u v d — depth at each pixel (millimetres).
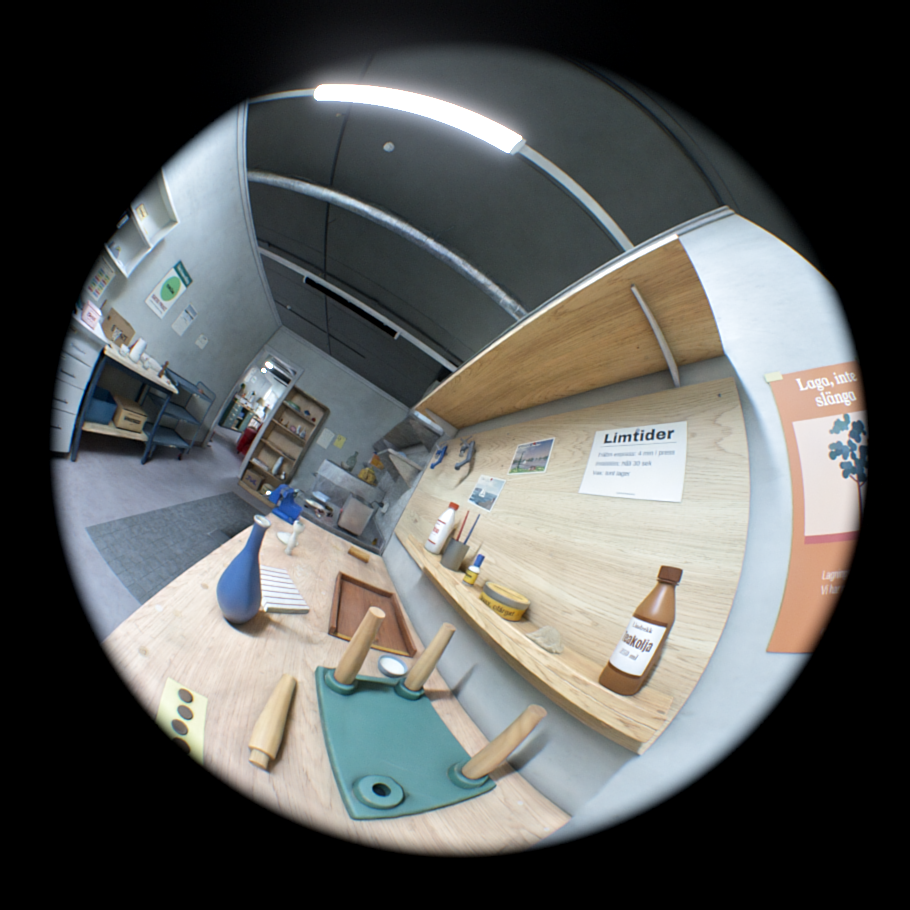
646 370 404
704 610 123
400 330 2468
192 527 975
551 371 588
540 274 1698
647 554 244
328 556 800
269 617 289
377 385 6104
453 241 1702
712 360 256
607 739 88
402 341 3730
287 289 3264
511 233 1420
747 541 120
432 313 2829
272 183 680
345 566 808
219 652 120
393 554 1103
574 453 491
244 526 1713
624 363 429
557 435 573
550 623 303
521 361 613
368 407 3804
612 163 451
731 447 182
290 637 278
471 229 1514
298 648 264
